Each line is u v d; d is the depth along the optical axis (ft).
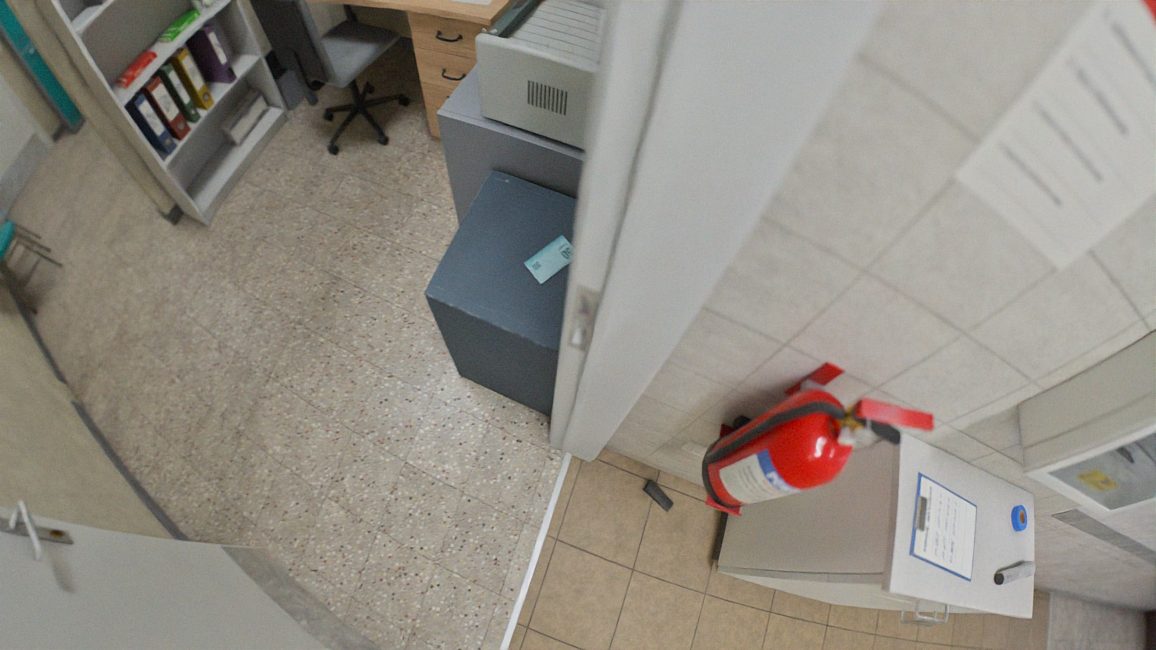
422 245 5.844
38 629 0.720
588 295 1.883
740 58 0.815
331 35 5.551
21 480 1.676
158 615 1.652
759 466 2.127
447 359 5.203
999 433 1.713
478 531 4.426
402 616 3.931
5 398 2.130
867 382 1.930
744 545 3.795
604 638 4.076
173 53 3.990
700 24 0.758
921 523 1.858
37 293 4.547
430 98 5.882
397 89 7.246
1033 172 0.745
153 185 4.870
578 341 2.349
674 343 2.036
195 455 4.204
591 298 1.894
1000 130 0.737
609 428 3.435
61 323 4.450
